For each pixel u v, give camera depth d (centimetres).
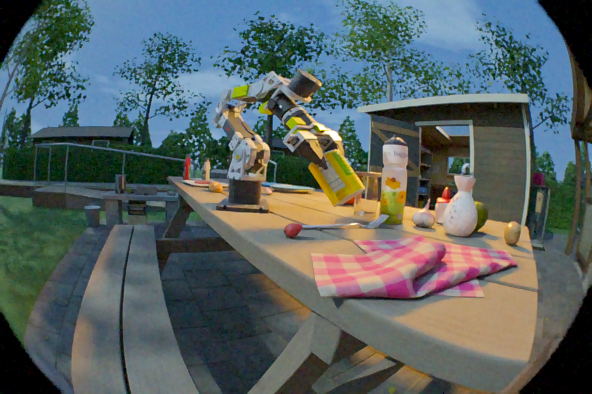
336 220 53.0
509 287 13.4
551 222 282.5
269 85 52.6
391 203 50.7
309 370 25.2
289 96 49.6
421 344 10.7
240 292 142.5
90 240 167.9
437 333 10.6
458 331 9.9
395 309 15.0
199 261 186.1
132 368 22.5
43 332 27.4
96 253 145.4
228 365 69.6
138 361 25.4
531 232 205.5
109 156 494.7
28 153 303.6
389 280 17.0
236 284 153.8
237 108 75.4
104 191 372.9
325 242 34.9
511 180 230.2
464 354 7.5
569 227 206.0
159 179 588.1
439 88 554.7
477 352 6.8
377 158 373.4
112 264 65.3
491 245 29.2
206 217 55.8
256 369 69.7
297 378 24.2
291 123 45.9
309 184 855.3
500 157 247.8
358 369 69.3
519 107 198.5
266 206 60.7
